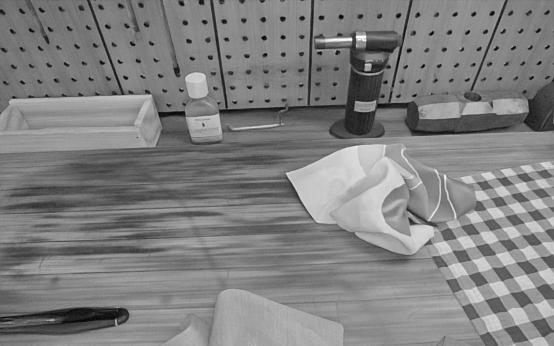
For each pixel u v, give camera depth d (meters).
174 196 0.399
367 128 0.507
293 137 0.526
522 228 0.354
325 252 0.341
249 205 0.387
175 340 0.226
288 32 0.476
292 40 0.484
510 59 0.514
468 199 0.344
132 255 0.343
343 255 0.338
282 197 0.394
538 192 0.388
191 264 0.335
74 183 0.417
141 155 0.451
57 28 0.459
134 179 0.420
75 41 0.472
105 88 0.523
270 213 0.378
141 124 0.466
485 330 0.282
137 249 0.348
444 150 0.446
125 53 0.487
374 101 0.476
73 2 0.437
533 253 0.333
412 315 0.294
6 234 0.364
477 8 0.461
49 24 0.455
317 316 0.296
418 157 0.437
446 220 0.347
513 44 0.498
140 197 0.399
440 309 0.297
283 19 0.489
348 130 0.517
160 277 0.325
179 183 0.413
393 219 0.309
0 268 0.334
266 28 0.471
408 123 0.533
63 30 0.461
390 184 0.316
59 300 0.310
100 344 0.282
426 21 0.471
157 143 0.523
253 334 0.230
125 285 0.320
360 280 0.319
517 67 0.523
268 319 0.251
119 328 0.291
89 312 0.291
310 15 0.461
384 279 0.319
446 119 0.493
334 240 0.351
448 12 0.463
